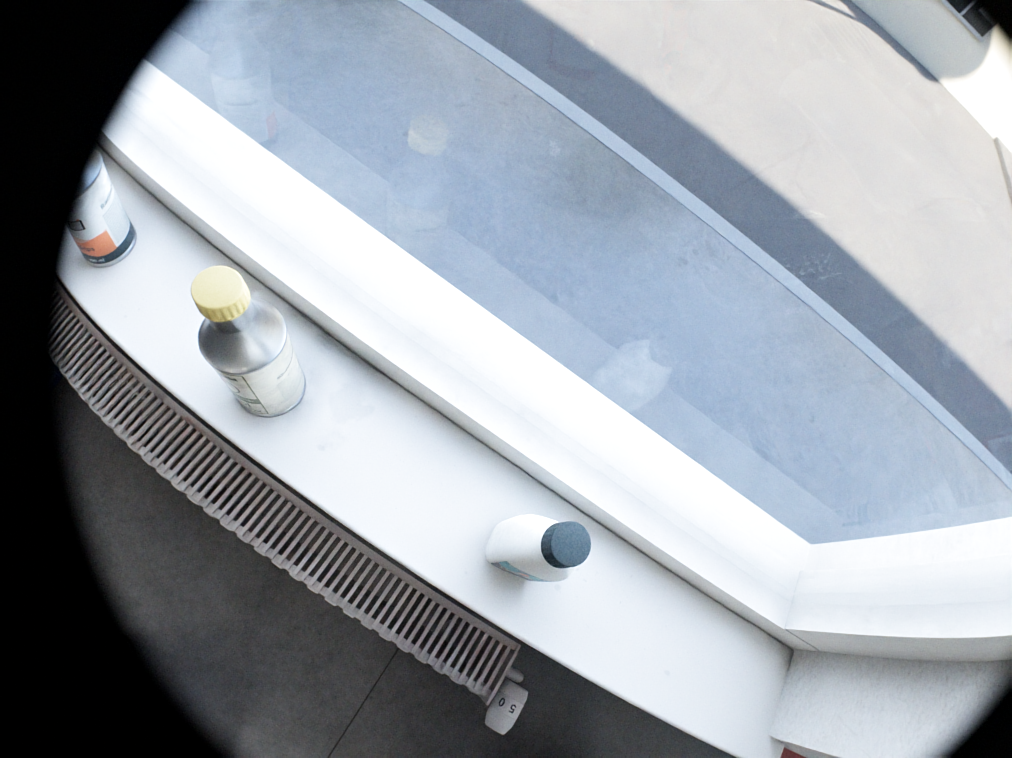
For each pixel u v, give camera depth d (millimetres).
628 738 1597
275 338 322
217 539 1366
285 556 637
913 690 361
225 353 298
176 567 1284
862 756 356
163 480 1360
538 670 1585
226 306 262
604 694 1632
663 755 1613
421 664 1458
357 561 1509
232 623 1292
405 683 1418
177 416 645
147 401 634
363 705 1346
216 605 1293
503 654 698
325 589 646
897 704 365
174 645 1193
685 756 1639
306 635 1364
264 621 1332
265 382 340
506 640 714
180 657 1186
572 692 1596
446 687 1458
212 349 297
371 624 652
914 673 371
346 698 1336
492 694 668
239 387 335
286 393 382
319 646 1366
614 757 1552
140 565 1237
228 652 1255
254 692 1239
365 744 1300
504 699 703
